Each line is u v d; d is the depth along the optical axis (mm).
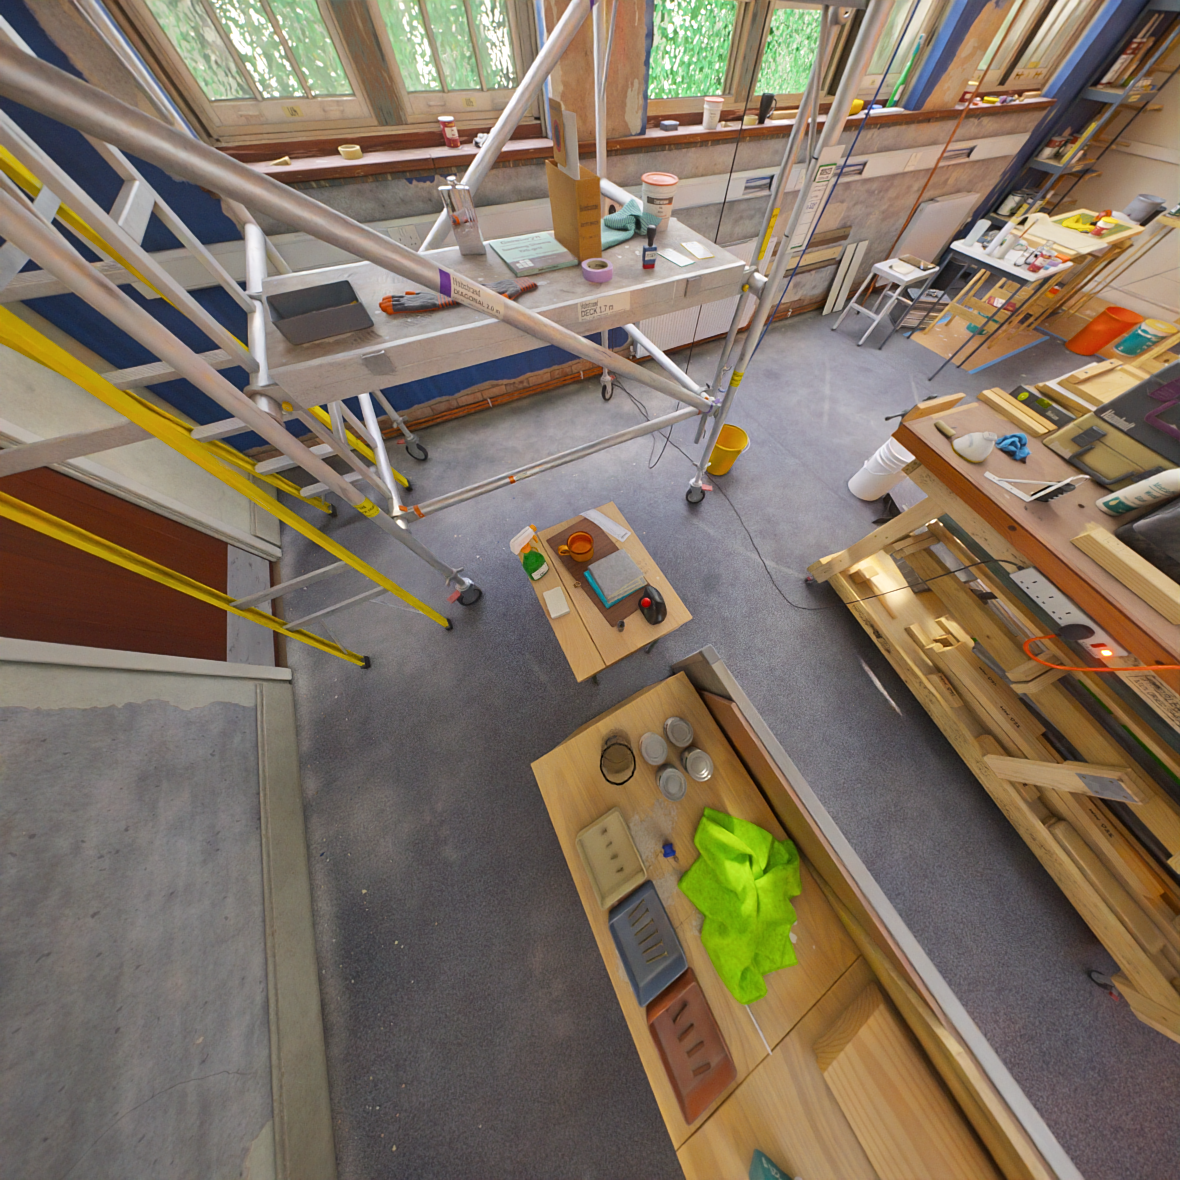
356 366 711
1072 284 2766
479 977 1050
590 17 1280
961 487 922
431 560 1227
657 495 2072
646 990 481
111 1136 620
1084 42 2453
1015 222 2069
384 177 1339
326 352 694
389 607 1656
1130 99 2646
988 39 2061
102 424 1238
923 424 1010
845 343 3028
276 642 1538
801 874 563
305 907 1098
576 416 2417
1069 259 2177
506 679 1505
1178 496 855
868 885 338
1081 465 917
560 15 1244
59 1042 618
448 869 1177
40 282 736
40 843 703
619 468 2176
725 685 434
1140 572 723
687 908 538
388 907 1123
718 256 997
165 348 491
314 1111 882
